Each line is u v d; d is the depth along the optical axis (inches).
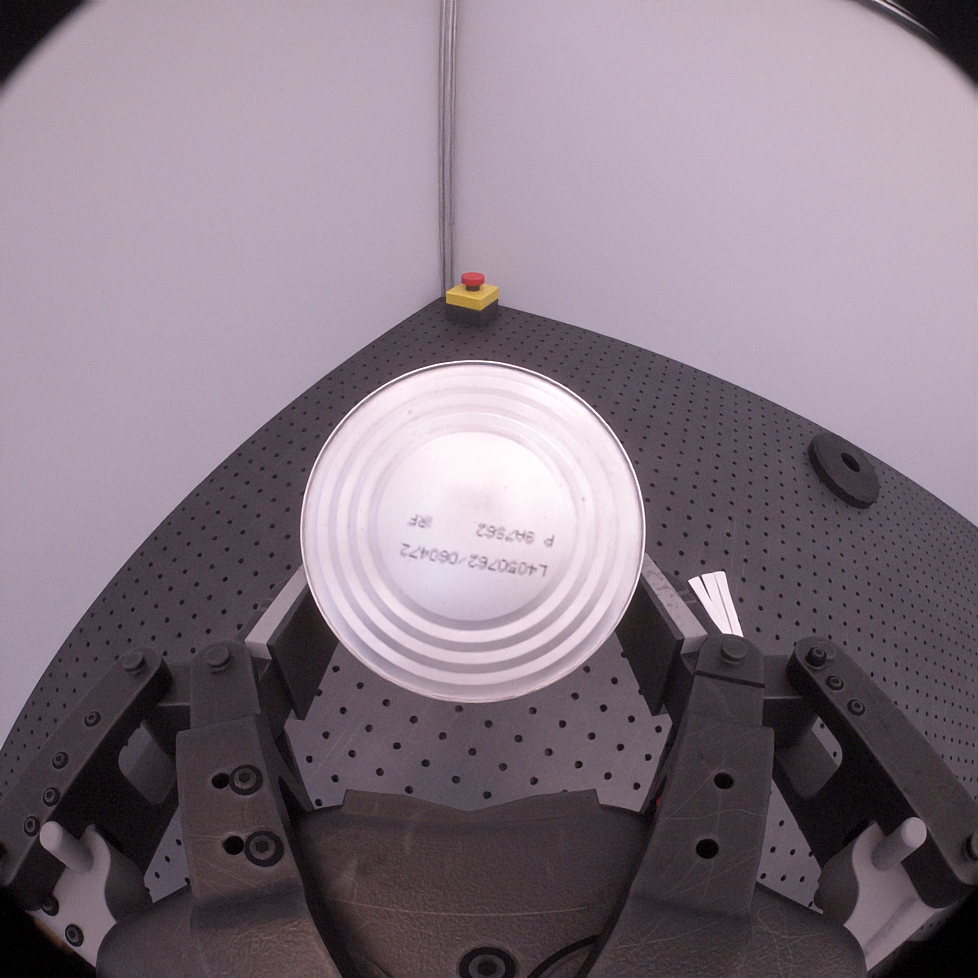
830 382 18.84
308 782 8.84
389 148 16.78
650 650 2.96
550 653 3.09
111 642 10.42
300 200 14.20
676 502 16.27
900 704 9.18
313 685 3.04
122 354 10.13
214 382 14.82
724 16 7.48
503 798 9.04
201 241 11.08
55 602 9.32
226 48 6.25
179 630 11.37
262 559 13.70
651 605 3.01
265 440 17.92
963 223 7.01
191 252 10.94
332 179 15.01
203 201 10.15
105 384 9.88
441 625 3.12
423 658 3.04
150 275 9.82
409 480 3.34
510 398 3.53
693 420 20.08
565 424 3.50
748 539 15.05
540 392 3.55
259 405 17.87
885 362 15.60
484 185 21.52
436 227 24.18
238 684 2.00
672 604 2.91
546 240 22.69
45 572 8.79
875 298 13.85
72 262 6.67
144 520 13.41
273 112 10.11
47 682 8.35
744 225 16.04
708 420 20.19
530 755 9.91
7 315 5.12
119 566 12.50
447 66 15.19
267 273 14.83
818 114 9.09
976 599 11.59
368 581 3.16
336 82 11.38
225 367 15.07
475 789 9.20
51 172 4.12
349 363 22.32
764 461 18.31
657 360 23.97
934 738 7.52
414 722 10.84
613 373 22.50
